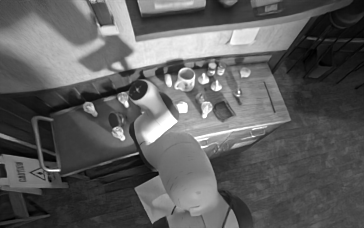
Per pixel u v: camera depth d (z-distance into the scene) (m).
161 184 1.004
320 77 2.048
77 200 1.587
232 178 1.773
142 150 0.440
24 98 0.778
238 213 0.320
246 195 1.774
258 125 0.940
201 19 0.487
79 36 0.584
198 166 0.299
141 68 0.823
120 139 0.910
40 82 0.718
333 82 2.064
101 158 0.890
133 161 1.208
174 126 0.883
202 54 0.843
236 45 0.825
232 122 0.919
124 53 0.702
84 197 1.598
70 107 0.935
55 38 0.576
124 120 0.863
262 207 1.783
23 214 1.270
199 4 0.470
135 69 0.818
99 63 0.712
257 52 0.909
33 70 0.663
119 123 0.837
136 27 0.460
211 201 0.319
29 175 1.208
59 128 0.876
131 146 0.913
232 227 0.314
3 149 1.145
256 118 0.939
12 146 1.133
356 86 2.098
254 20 0.509
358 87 2.070
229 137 1.063
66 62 0.661
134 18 0.462
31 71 0.665
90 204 1.599
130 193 1.653
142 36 0.464
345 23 1.416
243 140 1.239
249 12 0.510
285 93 1.953
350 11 1.395
